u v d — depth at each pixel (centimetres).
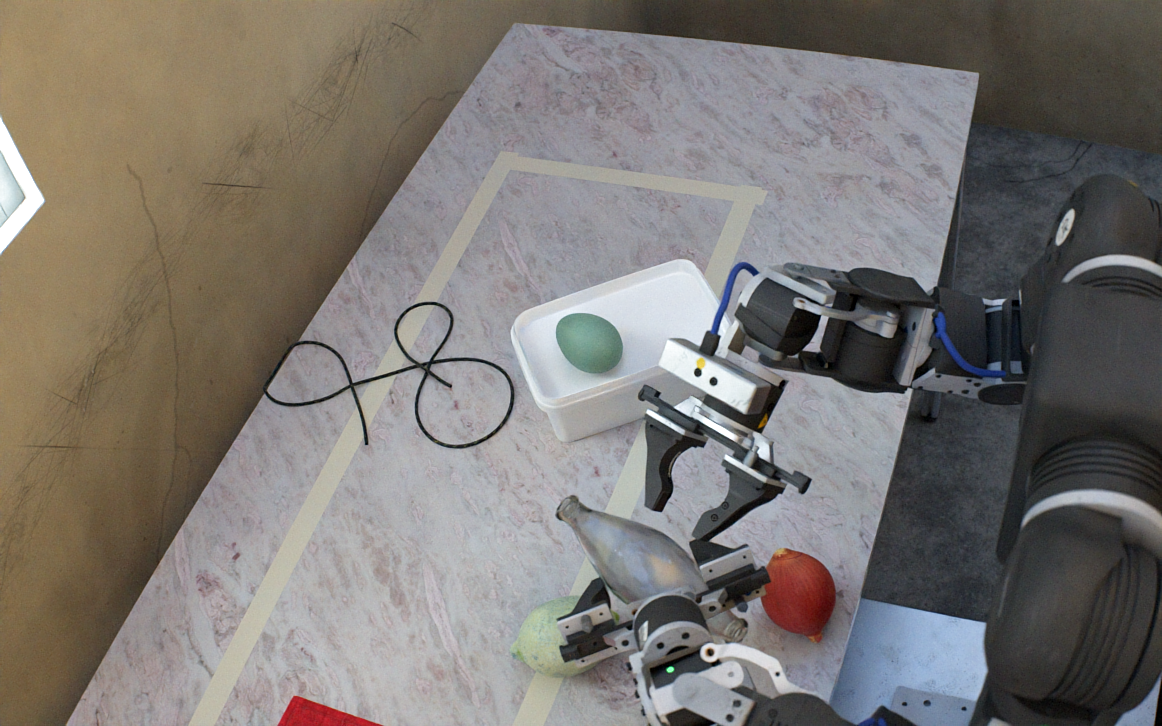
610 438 129.8
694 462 126.0
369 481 130.5
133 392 139.6
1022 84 260.0
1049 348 69.4
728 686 79.4
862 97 163.1
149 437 143.8
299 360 144.6
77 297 127.6
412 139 192.8
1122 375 66.9
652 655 87.1
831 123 160.2
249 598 122.0
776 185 153.2
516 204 158.1
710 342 94.7
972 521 201.9
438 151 168.4
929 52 264.0
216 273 151.4
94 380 132.5
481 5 206.0
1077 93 255.4
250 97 151.1
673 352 95.8
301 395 140.6
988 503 203.8
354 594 120.7
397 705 111.4
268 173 158.1
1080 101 256.6
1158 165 254.8
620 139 164.1
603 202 155.8
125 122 129.8
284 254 165.2
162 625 120.9
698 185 155.3
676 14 283.5
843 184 151.6
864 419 126.3
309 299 173.2
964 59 261.5
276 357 167.7
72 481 131.2
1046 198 252.7
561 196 157.8
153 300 140.5
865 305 99.9
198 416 152.7
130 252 135.0
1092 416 66.7
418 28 187.7
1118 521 64.0
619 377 126.4
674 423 101.0
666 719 80.2
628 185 157.3
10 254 116.5
